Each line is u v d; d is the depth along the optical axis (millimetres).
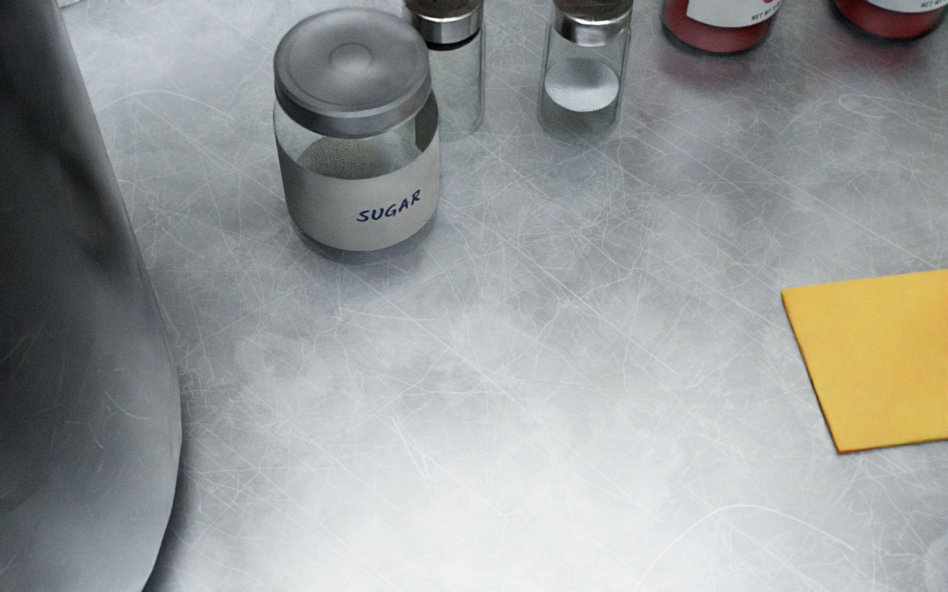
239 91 641
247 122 629
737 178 615
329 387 543
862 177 618
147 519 451
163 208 597
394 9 678
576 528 508
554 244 590
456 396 542
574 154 622
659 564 500
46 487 365
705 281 580
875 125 638
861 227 600
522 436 531
